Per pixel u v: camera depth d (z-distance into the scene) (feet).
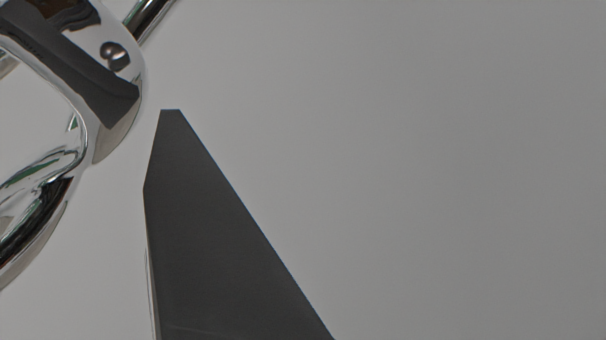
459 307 1.133
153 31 0.454
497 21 1.267
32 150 1.247
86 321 1.160
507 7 1.274
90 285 1.176
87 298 1.171
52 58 0.346
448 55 1.253
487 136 1.208
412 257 1.159
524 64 1.241
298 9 1.294
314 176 1.206
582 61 1.237
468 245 1.159
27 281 1.184
